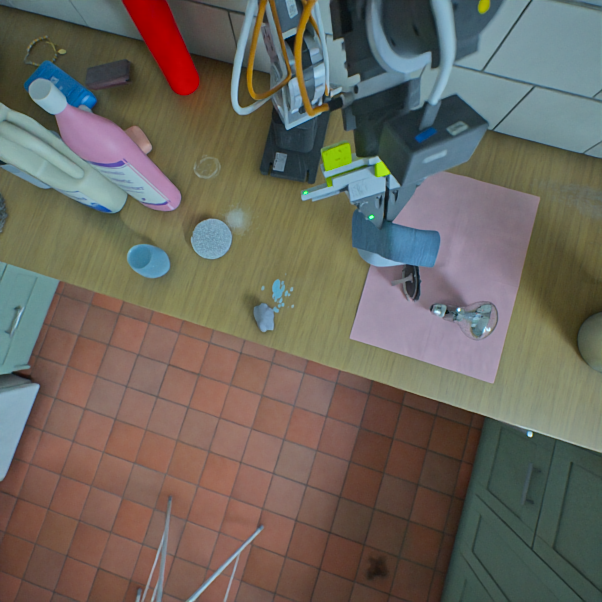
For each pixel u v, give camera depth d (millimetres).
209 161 536
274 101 445
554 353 482
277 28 307
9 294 1214
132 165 389
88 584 1315
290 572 1292
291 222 519
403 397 1351
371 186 275
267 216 522
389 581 1274
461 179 515
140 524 1333
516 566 934
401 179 200
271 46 341
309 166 518
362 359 492
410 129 186
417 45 160
